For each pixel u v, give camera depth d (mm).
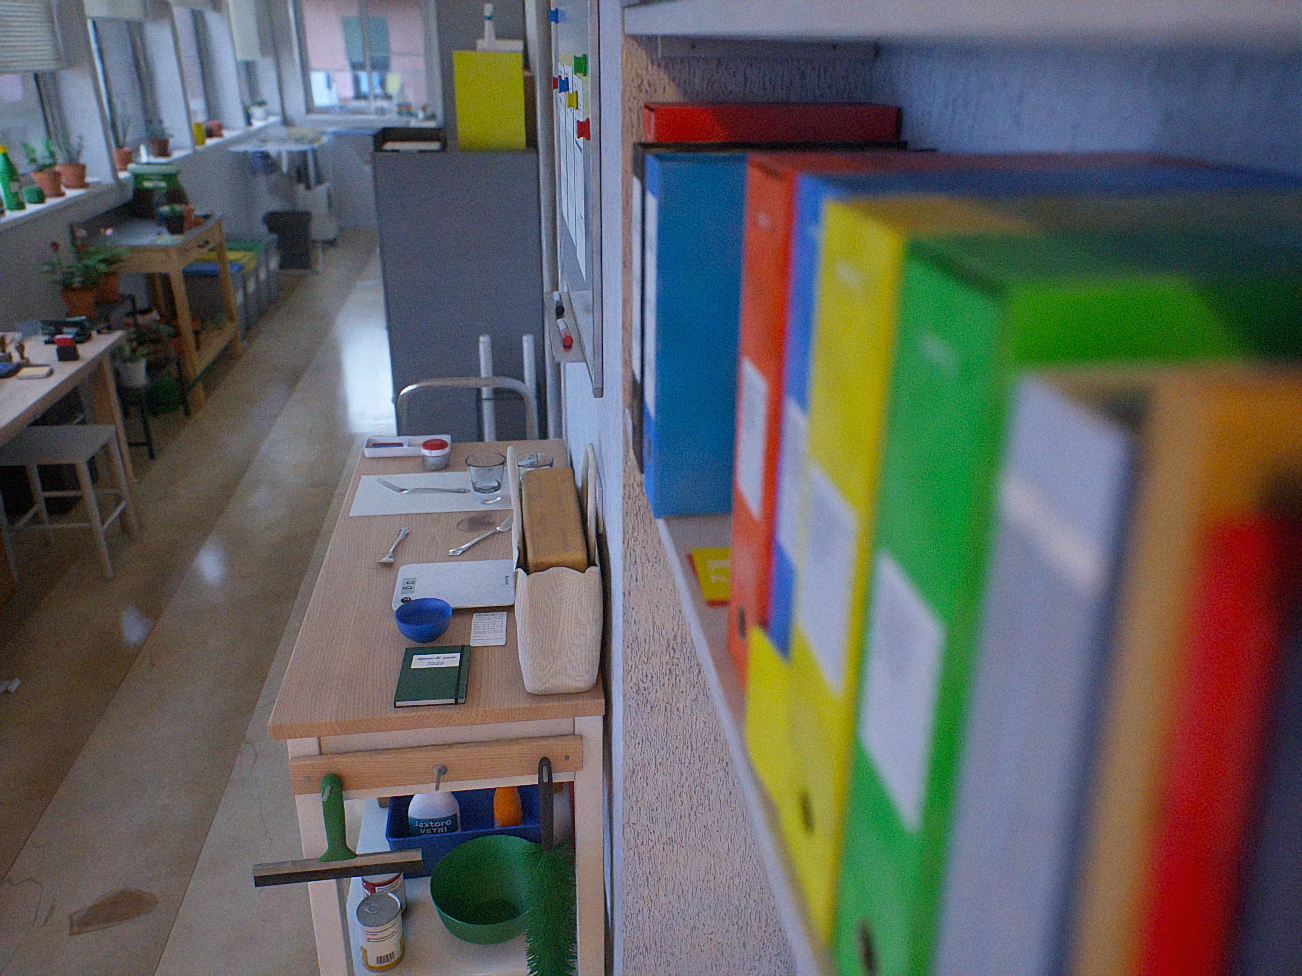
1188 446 218
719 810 1538
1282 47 556
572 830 2143
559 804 2253
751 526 671
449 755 1599
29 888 2312
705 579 860
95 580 3580
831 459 469
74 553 3761
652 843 1545
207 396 5377
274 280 7238
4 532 3480
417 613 1790
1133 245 361
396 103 9708
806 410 553
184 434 4870
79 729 2825
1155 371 315
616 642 1497
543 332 4599
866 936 509
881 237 394
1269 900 205
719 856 1572
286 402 5308
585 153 1534
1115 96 704
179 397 5147
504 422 4365
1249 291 311
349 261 8576
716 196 864
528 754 1619
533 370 4118
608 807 1801
